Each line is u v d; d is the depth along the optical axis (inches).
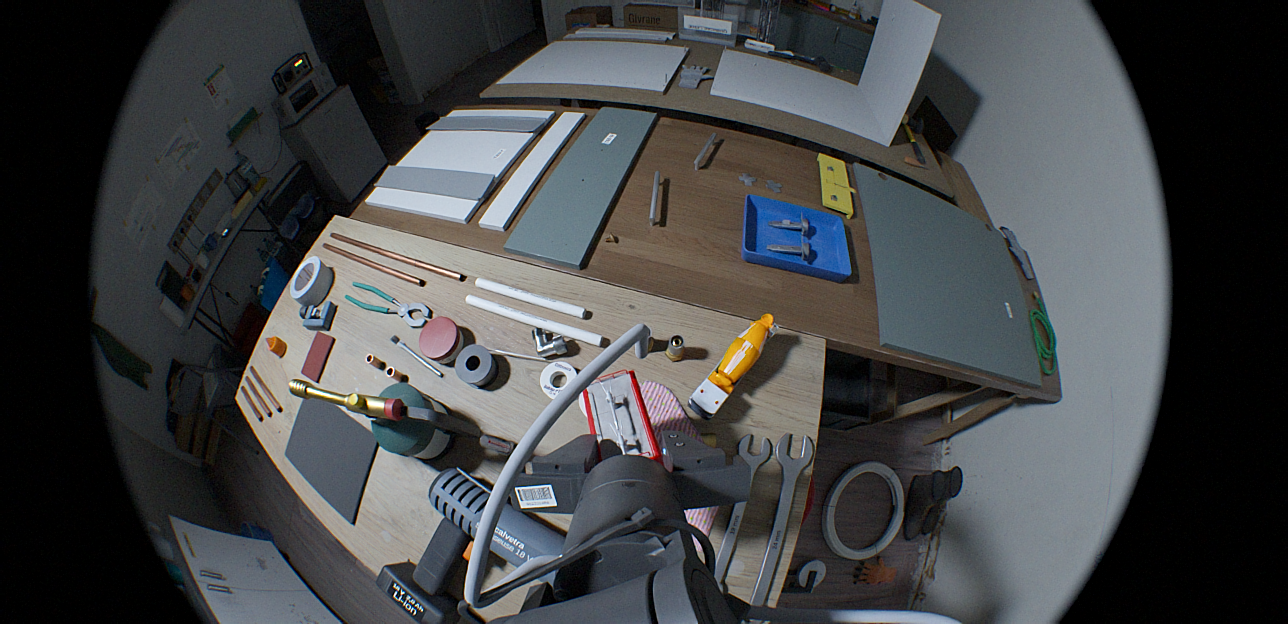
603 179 30.82
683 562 2.79
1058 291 19.93
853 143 37.63
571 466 7.63
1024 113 24.04
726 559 12.71
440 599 10.26
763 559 12.60
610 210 29.58
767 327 17.03
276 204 41.23
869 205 28.95
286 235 50.34
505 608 11.41
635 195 30.52
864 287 24.65
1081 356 13.15
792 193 30.58
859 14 77.59
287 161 64.74
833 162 32.19
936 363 20.44
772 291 24.76
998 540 16.54
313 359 18.43
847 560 33.87
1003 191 34.22
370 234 25.41
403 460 15.57
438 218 30.28
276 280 48.99
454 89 117.18
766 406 17.17
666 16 92.33
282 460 14.07
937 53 50.06
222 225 40.58
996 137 34.28
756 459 15.41
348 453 15.12
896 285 23.81
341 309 21.20
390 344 19.61
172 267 25.72
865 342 22.06
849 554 33.18
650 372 18.54
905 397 47.15
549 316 20.56
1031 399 22.16
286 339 19.65
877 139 38.05
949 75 47.12
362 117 71.92
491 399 17.80
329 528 12.24
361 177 79.74
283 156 62.50
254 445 40.27
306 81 50.49
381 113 116.26
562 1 113.05
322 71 53.85
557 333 19.64
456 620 10.09
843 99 43.95
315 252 24.90
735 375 16.29
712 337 19.52
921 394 46.93
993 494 22.81
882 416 41.62
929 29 21.60
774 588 11.69
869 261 26.07
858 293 24.37
